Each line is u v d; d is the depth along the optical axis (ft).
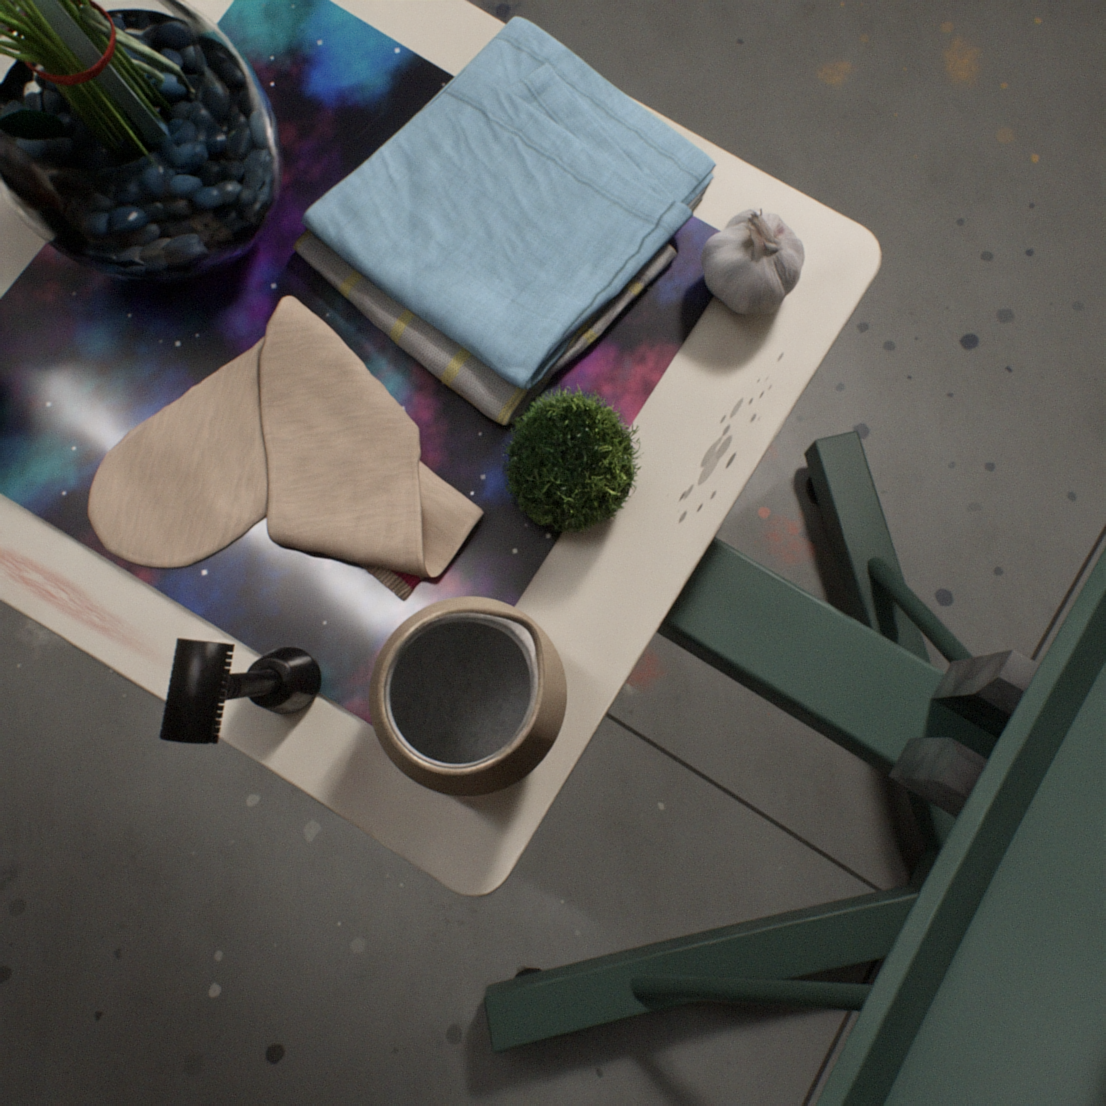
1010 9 5.037
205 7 1.822
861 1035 0.859
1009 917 0.951
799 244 1.611
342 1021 4.104
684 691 4.365
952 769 1.510
